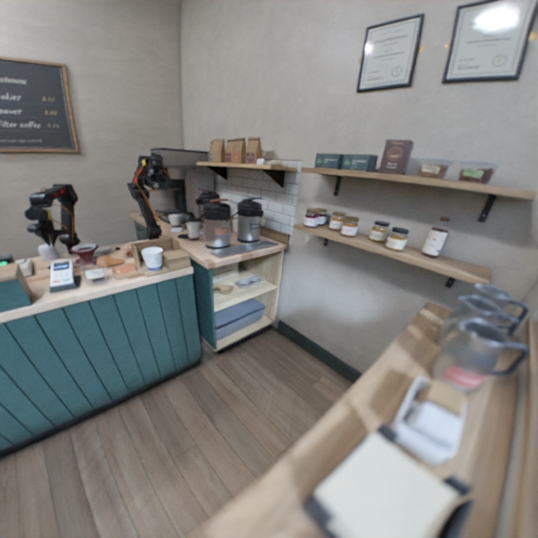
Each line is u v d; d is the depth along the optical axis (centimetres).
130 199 217.1
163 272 105.8
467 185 67.1
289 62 116.5
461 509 20.5
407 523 20.3
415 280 105.1
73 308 85.9
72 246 118.1
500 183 73.2
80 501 78.7
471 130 74.2
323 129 115.8
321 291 150.3
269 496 25.8
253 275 191.9
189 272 115.0
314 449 31.7
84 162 180.0
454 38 65.9
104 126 177.8
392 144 84.9
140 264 111.4
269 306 192.2
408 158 85.4
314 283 152.8
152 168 112.0
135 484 88.6
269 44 121.2
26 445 94.5
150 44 169.4
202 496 87.5
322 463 29.9
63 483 83.7
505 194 60.9
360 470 25.8
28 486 79.5
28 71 129.8
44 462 89.9
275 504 25.0
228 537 21.4
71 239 114.4
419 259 85.9
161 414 121.5
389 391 41.9
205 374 150.1
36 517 70.4
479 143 73.8
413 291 107.2
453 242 89.6
